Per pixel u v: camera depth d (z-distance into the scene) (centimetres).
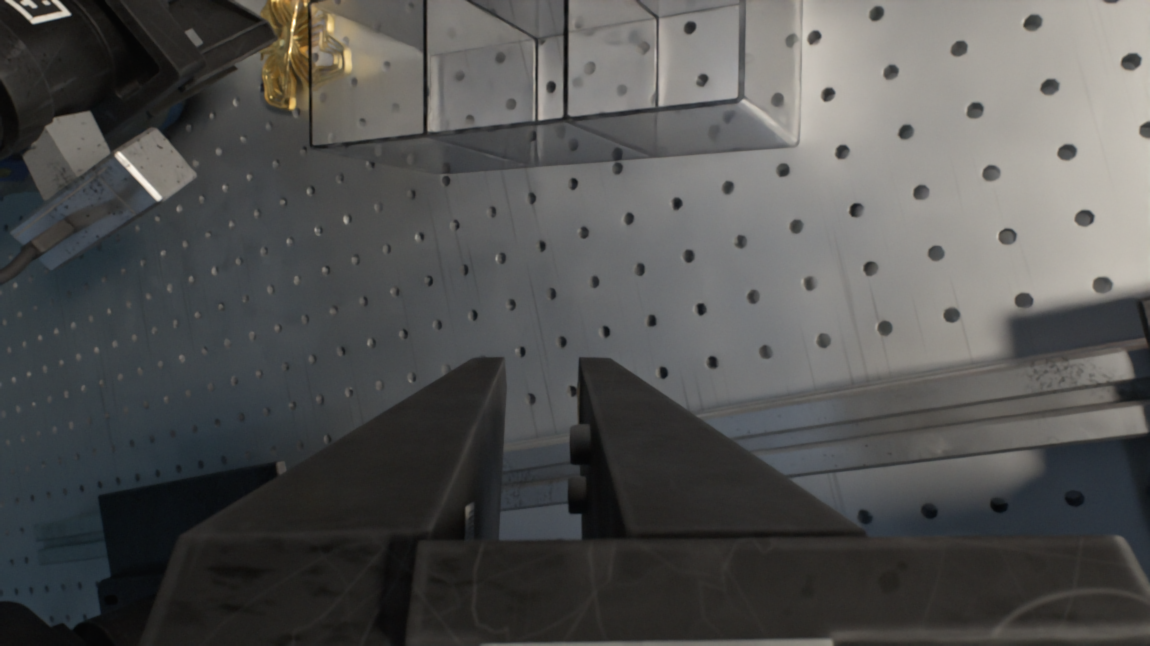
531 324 38.8
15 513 63.9
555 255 38.0
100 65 31.9
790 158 32.3
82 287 58.0
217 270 51.0
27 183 48.1
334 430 45.8
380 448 8.1
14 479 63.8
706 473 7.3
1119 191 26.9
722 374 34.1
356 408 44.8
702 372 34.5
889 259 30.6
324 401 46.1
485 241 40.0
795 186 32.2
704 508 6.3
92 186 30.1
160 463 54.1
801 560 5.2
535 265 38.6
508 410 39.7
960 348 29.5
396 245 42.9
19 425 63.1
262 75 46.7
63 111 31.1
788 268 32.5
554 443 34.9
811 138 31.9
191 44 32.7
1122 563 5.2
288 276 47.2
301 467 7.4
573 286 37.6
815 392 31.4
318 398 46.5
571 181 37.8
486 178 39.8
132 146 29.5
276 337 47.9
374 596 5.3
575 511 12.0
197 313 51.7
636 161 35.7
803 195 32.1
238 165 49.0
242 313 49.3
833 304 31.7
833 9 31.3
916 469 30.4
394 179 42.8
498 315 39.8
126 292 55.3
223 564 5.5
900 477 30.7
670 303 35.1
